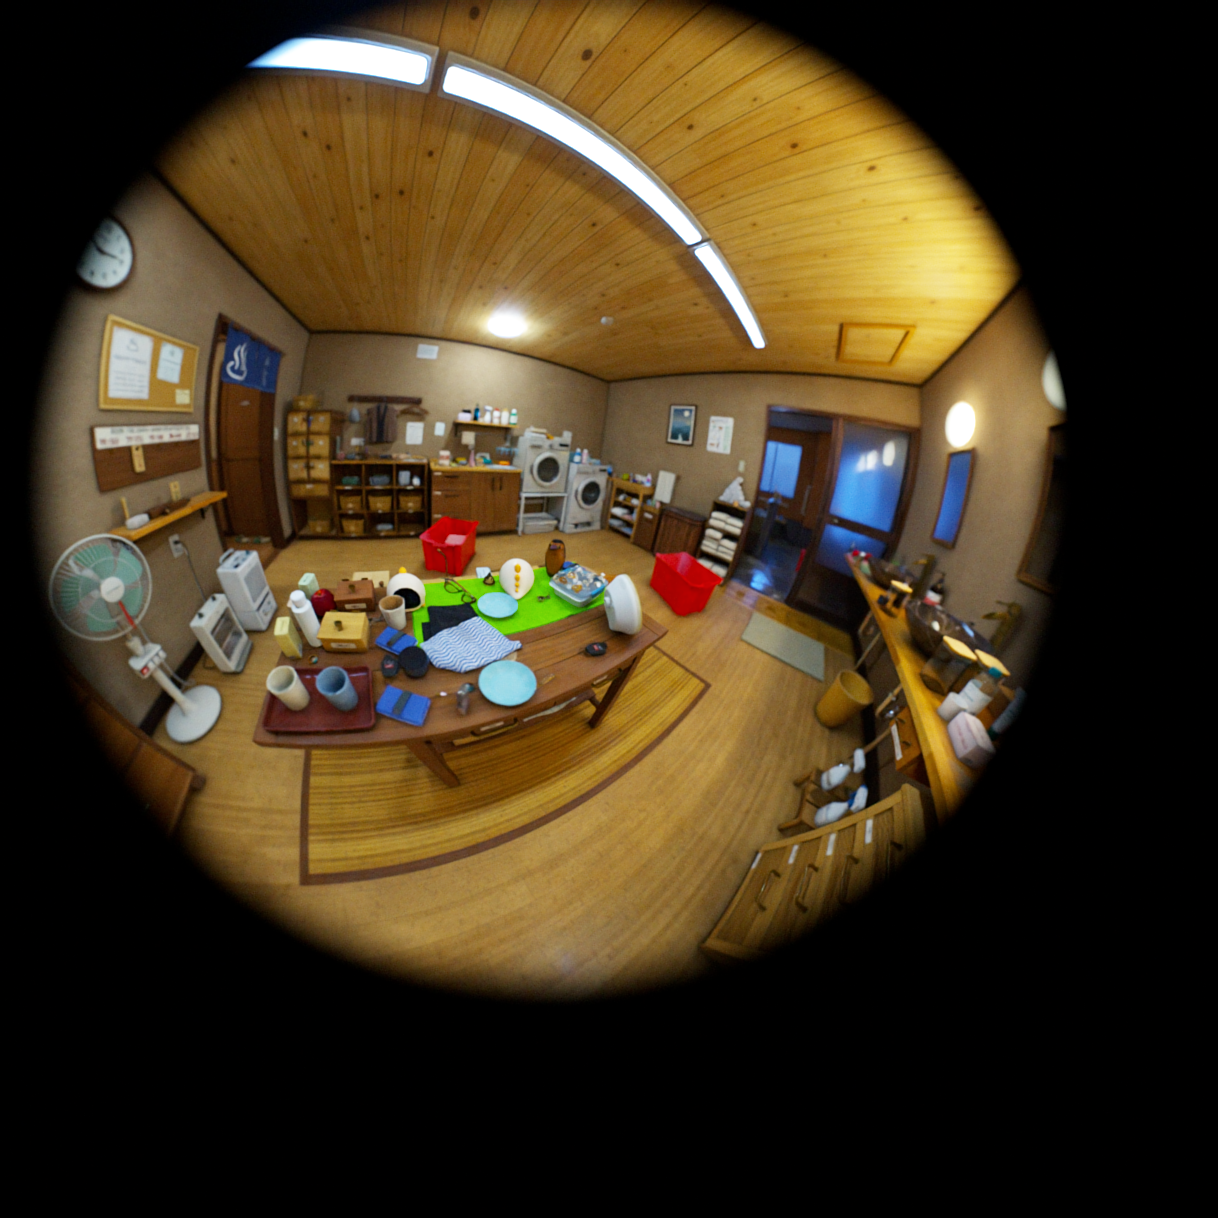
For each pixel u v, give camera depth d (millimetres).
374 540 2178
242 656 381
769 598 1674
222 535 605
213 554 501
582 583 745
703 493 2514
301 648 275
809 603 1275
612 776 469
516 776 469
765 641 1114
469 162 313
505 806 334
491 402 2941
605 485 3480
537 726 728
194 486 388
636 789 394
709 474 2440
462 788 376
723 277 751
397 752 441
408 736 216
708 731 595
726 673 941
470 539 2173
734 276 724
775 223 289
